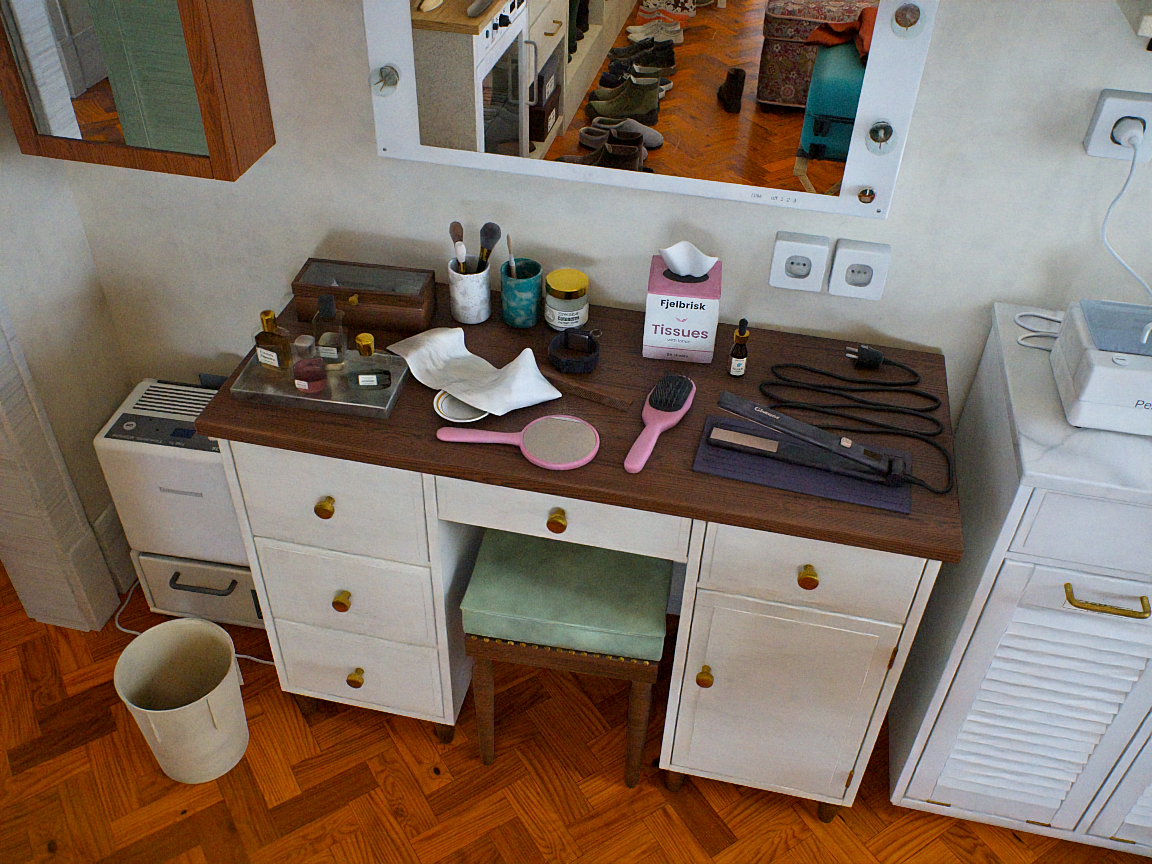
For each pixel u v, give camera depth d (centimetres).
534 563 171.8
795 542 143.2
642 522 147.0
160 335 206.2
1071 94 142.0
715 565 149.3
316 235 183.1
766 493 142.0
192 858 178.6
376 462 147.3
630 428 151.8
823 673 159.1
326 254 185.2
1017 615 149.2
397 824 184.5
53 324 189.0
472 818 185.9
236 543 197.7
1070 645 151.2
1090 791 169.9
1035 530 138.1
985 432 156.8
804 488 142.4
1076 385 134.5
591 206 168.1
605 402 155.9
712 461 146.1
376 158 170.9
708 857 181.6
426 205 174.5
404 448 146.8
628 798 189.8
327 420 151.1
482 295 168.2
